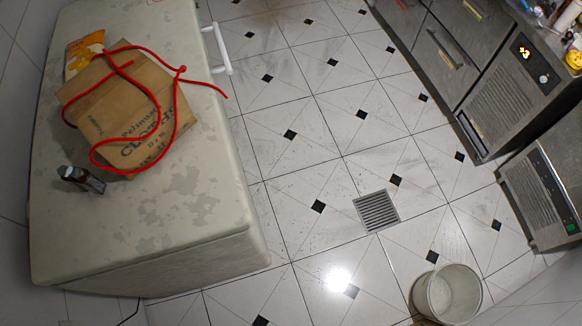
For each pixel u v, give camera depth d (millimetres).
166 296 1279
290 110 1789
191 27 892
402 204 1544
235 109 1794
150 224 630
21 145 773
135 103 570
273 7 2207
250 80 1888
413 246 1451
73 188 663
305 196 1565
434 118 1773
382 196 1563
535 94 1039
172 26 898
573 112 954
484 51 1231
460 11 1276
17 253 635
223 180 674
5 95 721
